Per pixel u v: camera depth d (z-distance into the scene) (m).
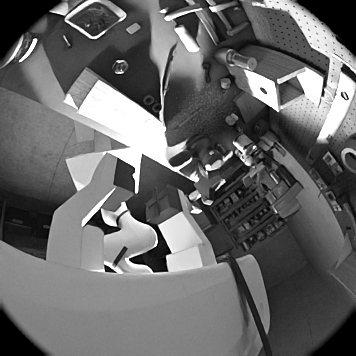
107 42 0.155
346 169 0.247
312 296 0.820
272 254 2.461
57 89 0.178
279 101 0.286
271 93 0.272
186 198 0.820
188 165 0.698
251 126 0.668
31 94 0.131
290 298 1.254
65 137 0.956
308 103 0.289
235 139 0.685
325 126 0.256
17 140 0.580
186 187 2.911
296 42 0.111
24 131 0.596
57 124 0.813
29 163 0.831
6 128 0.398
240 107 0.491
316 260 1.157
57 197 1.392
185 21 0.165
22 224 0.942
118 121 0.299
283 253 2.313
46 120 0.710
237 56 0.228
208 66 0.308
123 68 0.177
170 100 0.373
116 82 0.256
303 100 0.304
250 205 2.800
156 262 3.671
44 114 0.658
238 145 0.682
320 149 0.364
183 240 0.067
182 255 0.060
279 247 2.415
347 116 0.132
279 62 0.196
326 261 0.761
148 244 0.445
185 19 0.159
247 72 0.273
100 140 0.712
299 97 0.260
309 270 1.533
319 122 0.296
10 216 0.791
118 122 0.302
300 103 0.333
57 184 1.261
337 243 0.482
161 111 0.393
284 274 2.117
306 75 0.169
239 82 0.371
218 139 0.637
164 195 0.070
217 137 0.622
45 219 1.381
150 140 0.421
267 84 0.250
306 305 0.756
